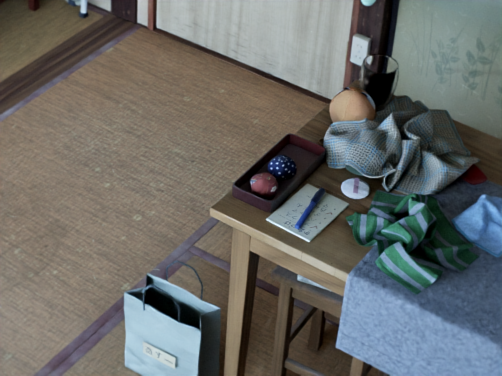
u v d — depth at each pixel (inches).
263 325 122.14
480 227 92.12
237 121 150.27
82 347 118.10
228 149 145.54
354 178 97.52
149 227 133.24
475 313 85.43
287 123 150.53
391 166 97.75
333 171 98.10
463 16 138.02
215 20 159.29
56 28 165.72
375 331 89.12
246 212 93.33
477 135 103.32
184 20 162.65
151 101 152.68
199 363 110.93
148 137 146.55
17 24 166.15
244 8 155.19
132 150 144.29
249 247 95.41
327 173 97.85
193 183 139.91
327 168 98.38
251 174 96.44
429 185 96.44
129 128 147.81
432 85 145.91
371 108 100.66
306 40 151.87
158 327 110.21
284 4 150.90
